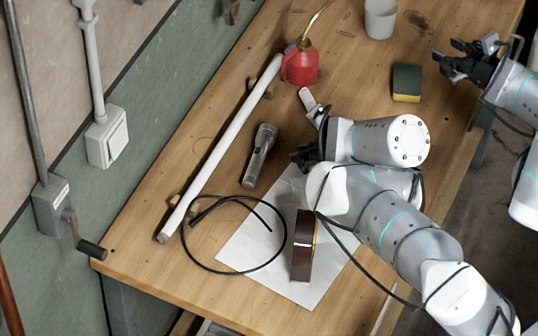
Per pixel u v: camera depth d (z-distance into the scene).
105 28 2.057
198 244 2.397
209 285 2.334
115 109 2.167
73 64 1.988
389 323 3.095
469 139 3.509
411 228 1.863
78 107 2.071
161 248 2.389
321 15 2.833
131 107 2.308
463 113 2.642
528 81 2.208
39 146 1.916
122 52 2.168
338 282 2.346
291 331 2.271
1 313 2.065
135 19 2.168
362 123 2.160
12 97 1.820
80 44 1.985
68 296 2.346
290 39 2.778
